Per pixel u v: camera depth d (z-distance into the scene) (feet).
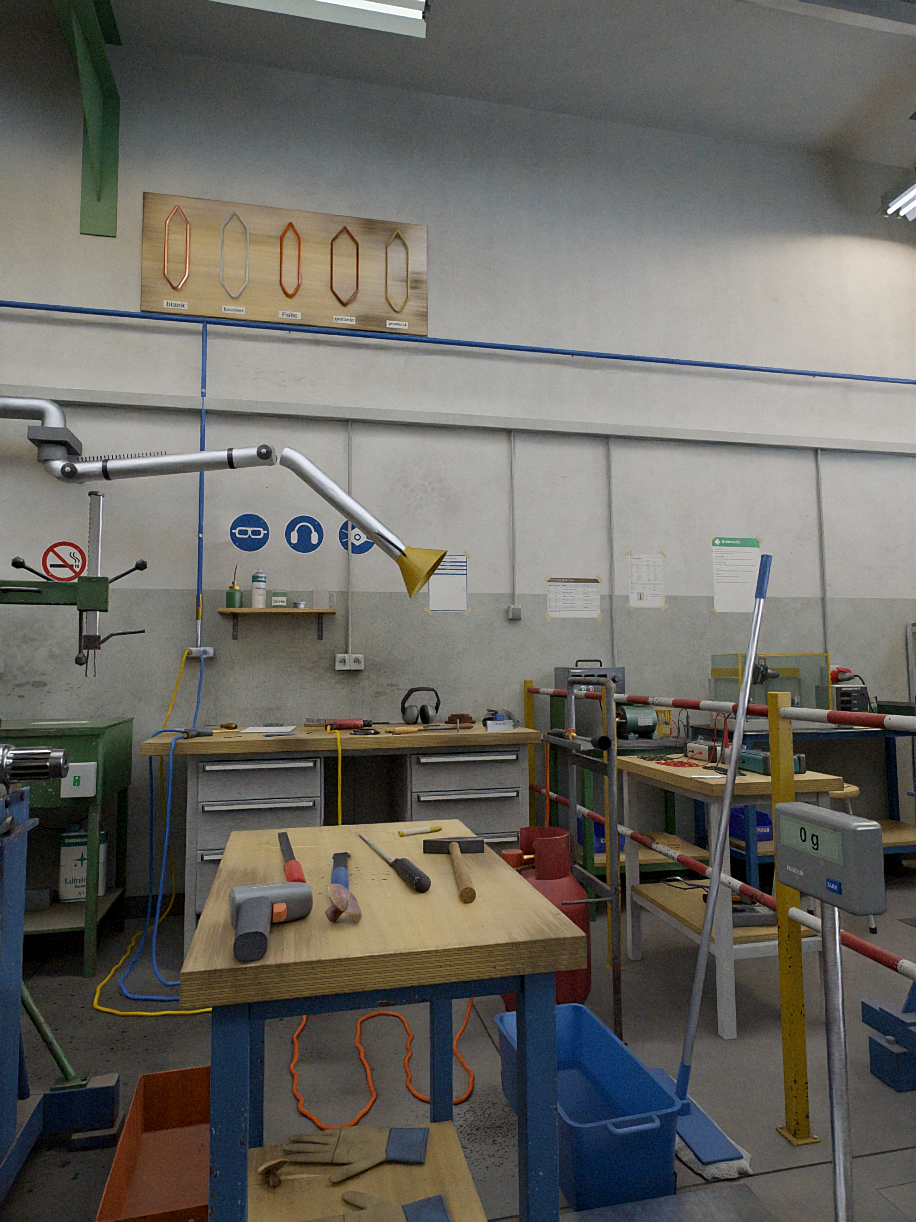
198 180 12.426
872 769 14.269
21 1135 5.388
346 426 12.624
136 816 11.429
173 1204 5.236
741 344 14.415
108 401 11.648
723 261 14.481
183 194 12.354
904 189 14.003
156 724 11.598
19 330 11.638
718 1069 6.943
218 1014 2.760
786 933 6.013
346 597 12.389
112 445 11.794
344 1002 2.884
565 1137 5.210
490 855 4.248
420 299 13.028
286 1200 4.150
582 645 13.212
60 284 11.824
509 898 3.456
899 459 14.985
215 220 12.374
